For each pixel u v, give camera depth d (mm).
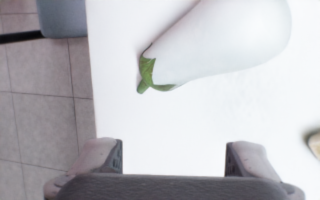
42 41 1444
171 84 385
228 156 134
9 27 1495
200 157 440
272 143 401
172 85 387
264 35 310
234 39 314
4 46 1530
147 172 476
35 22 1436
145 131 463
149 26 428
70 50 1399
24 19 1455
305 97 376
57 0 787
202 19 329
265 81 389
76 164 119
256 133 406
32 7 1425
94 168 115
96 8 451
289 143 393
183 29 349
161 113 448
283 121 391
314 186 393
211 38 324
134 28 436
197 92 423
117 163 131
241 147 131
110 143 134
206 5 331
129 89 458
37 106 1533
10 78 1558
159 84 387
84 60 1384
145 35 433
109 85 469
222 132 421
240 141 137
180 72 366
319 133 372
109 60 460
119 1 436
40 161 1599
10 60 1534
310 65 367
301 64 370
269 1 308
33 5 1421
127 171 489
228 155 134
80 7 768
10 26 1492
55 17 800
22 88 1543
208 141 431
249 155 125
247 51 318
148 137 463
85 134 1464
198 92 422
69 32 798
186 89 427
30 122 1570
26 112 1566
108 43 455
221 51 325
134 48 442
